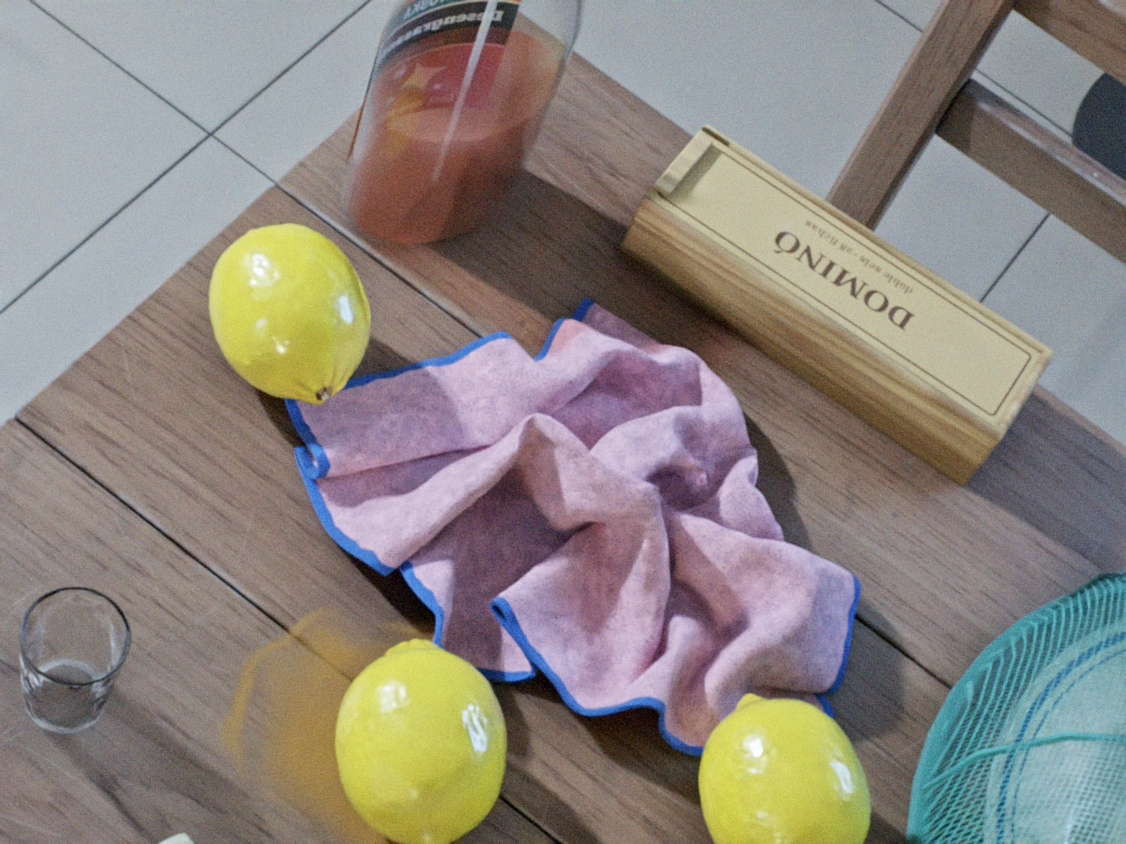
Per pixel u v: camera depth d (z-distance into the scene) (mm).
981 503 1048
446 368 1011
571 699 929
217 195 1973
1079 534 1052
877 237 1061
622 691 935
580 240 1072
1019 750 907
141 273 1912
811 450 1041
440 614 911
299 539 953
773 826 876
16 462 941
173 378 980
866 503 1032
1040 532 1047
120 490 945
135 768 884
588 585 963
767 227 1050
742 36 2223
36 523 928
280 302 941
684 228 1037
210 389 981
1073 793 879
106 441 956
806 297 1034
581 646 951
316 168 1057
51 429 953
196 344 991
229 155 1999
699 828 928
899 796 957
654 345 1040
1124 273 2180
